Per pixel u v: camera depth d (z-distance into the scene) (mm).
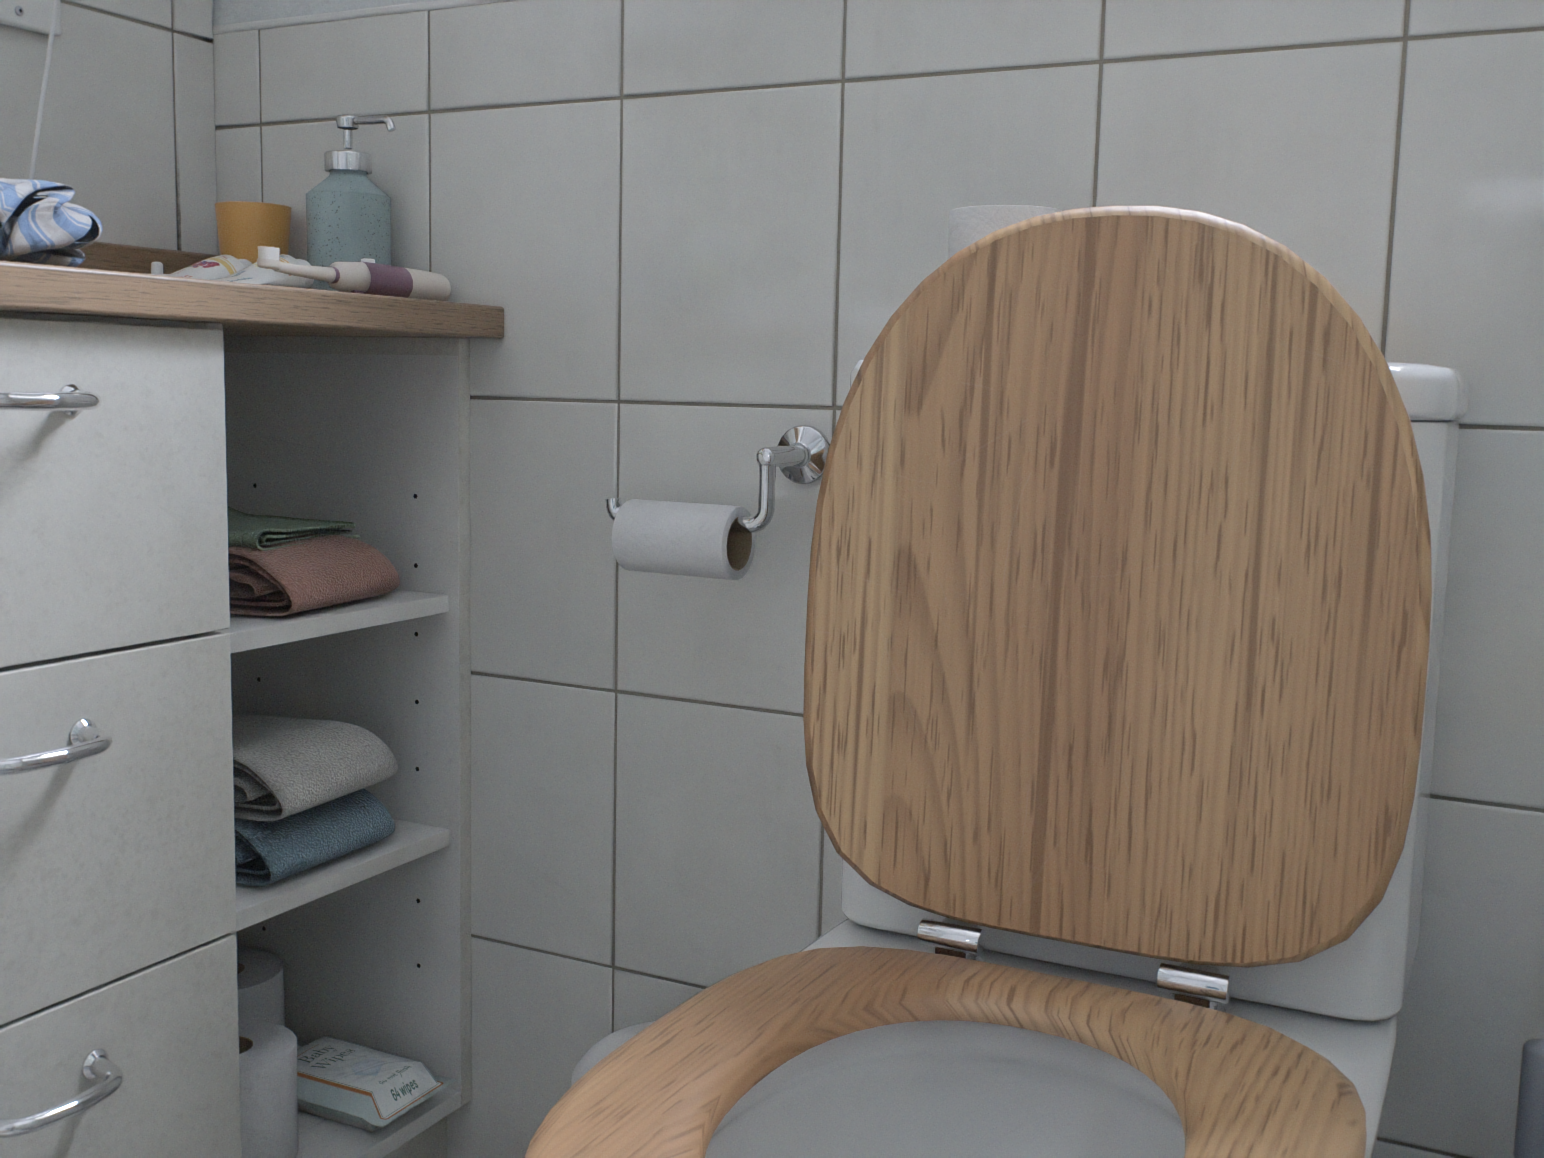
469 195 1362
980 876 949
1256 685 868
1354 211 1035
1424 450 863
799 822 1277
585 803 1373
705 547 1180
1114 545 901
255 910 1212
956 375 939
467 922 1441
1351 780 848
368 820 1343
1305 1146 715
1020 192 1137
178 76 1444
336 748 1326
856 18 1181
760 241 1237
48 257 1045
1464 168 1002
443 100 1364
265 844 1246
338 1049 1447
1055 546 917
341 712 1472
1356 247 1037
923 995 891
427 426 1389
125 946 1061
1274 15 1045
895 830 973
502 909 1428
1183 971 894
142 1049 1082
